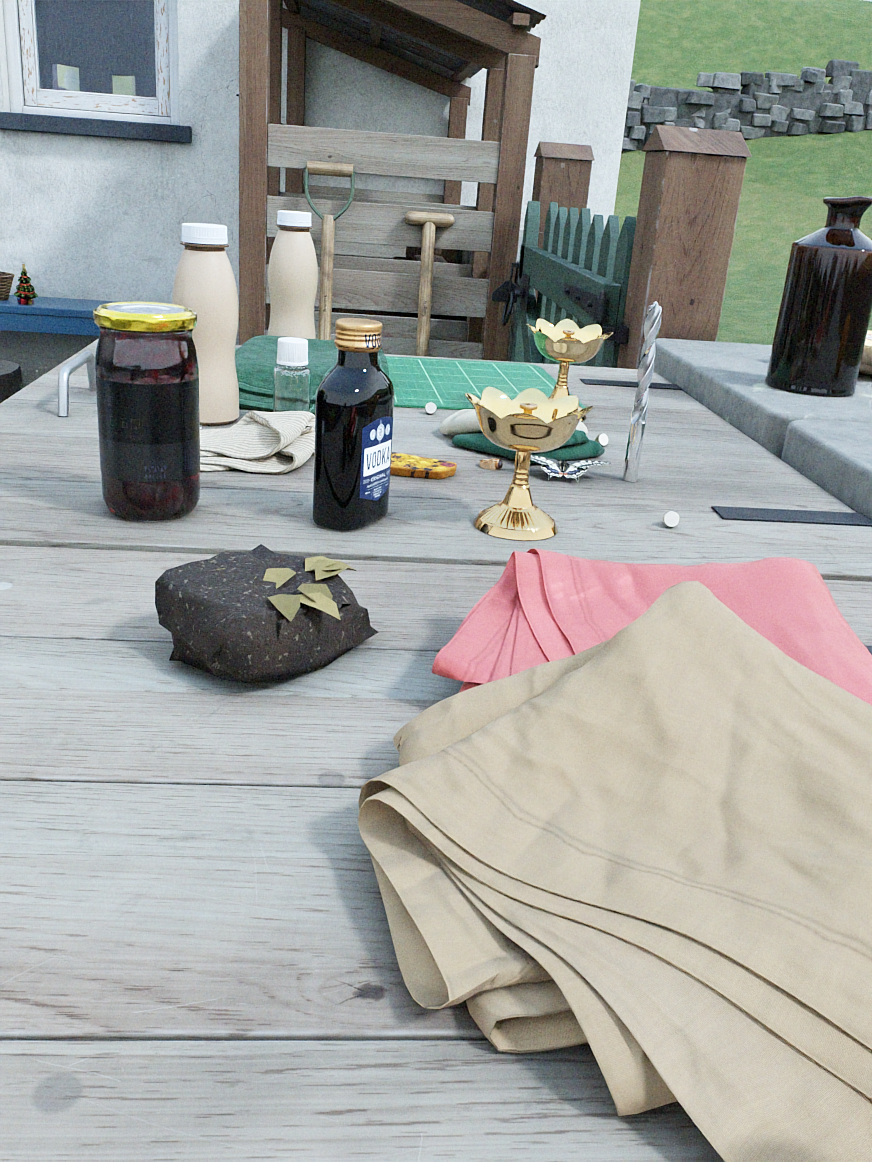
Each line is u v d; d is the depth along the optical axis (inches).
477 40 99.26
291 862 14.59
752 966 11.73
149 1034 11.61
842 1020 11.37
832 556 28.95
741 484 35.45
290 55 158.47
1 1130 10.30
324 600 19.68
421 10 97.87
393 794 14.25
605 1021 11.11
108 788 15.95
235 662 18.59
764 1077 10.89
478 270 122.45
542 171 96.33
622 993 11.34
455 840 13.74
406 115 166.66
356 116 166.24
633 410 33.94
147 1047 11.39
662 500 32.93
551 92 166.86
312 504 29.93
